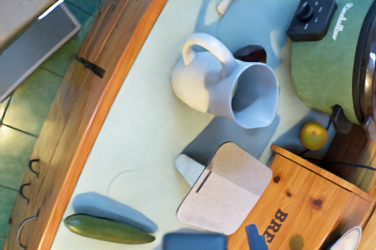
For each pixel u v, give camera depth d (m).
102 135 0.351
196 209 0.366
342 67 0.357
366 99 0.340
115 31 0.506
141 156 0.391
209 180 0.360
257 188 0.421
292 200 0.469
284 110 0.523
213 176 0.361
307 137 0.527
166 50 0.359
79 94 0.551
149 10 0.329
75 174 0.347
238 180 0.390
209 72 0.297
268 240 0.473
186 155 0.432
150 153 0.397
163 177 0.423
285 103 0.518
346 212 0.429
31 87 1.038
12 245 0.698
